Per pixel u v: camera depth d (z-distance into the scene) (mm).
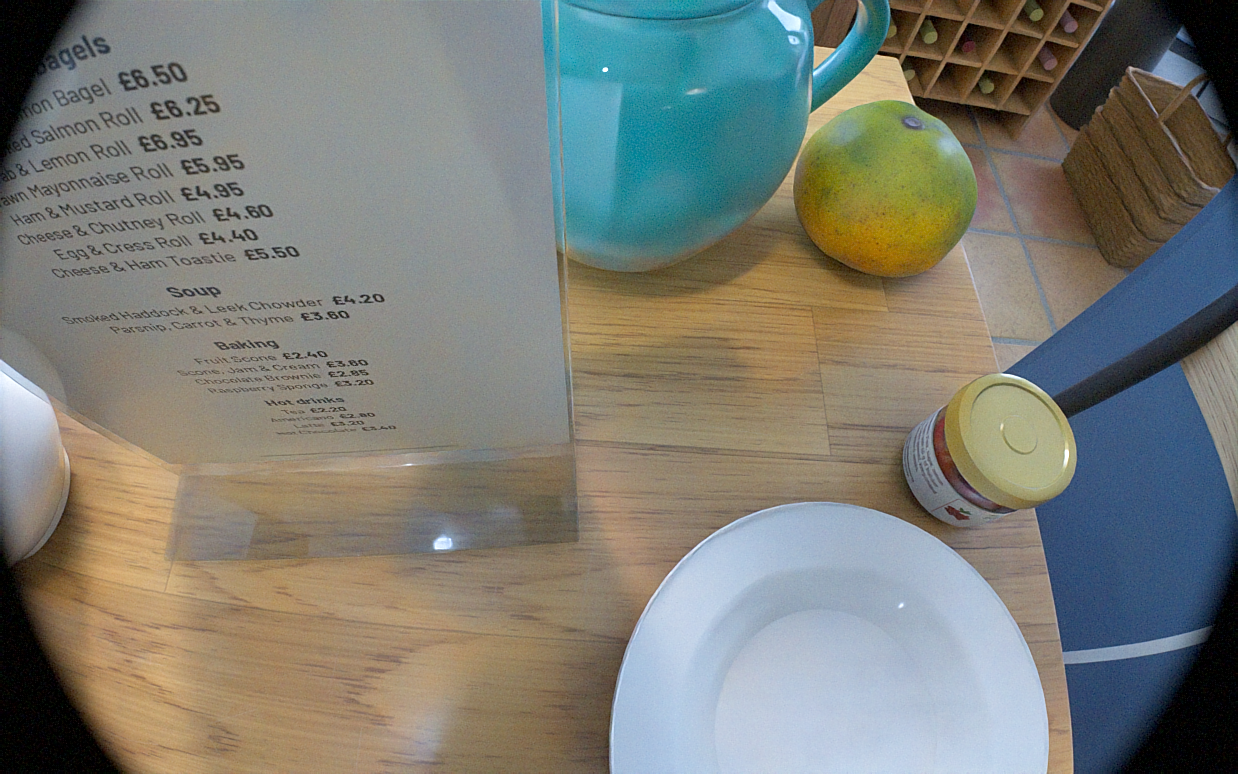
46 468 167
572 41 158
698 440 220
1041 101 1340
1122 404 664
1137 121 1147
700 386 231
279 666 173
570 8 157
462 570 193
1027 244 1283
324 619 182
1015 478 172
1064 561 737
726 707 174
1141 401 634
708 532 204
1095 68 1376
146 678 166
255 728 164
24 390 168
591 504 206
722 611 178
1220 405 305
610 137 167
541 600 190
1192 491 543
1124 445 655
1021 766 155
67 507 190
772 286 257
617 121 163
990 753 159
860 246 228
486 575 192
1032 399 185
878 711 174
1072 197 1378
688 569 181
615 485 210
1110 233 1252
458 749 167
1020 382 187
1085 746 627
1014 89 1418
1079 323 750
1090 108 1447
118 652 169
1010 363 1120
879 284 261
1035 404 185
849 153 221
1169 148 1053
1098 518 686
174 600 179
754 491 212
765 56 166
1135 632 593
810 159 236
